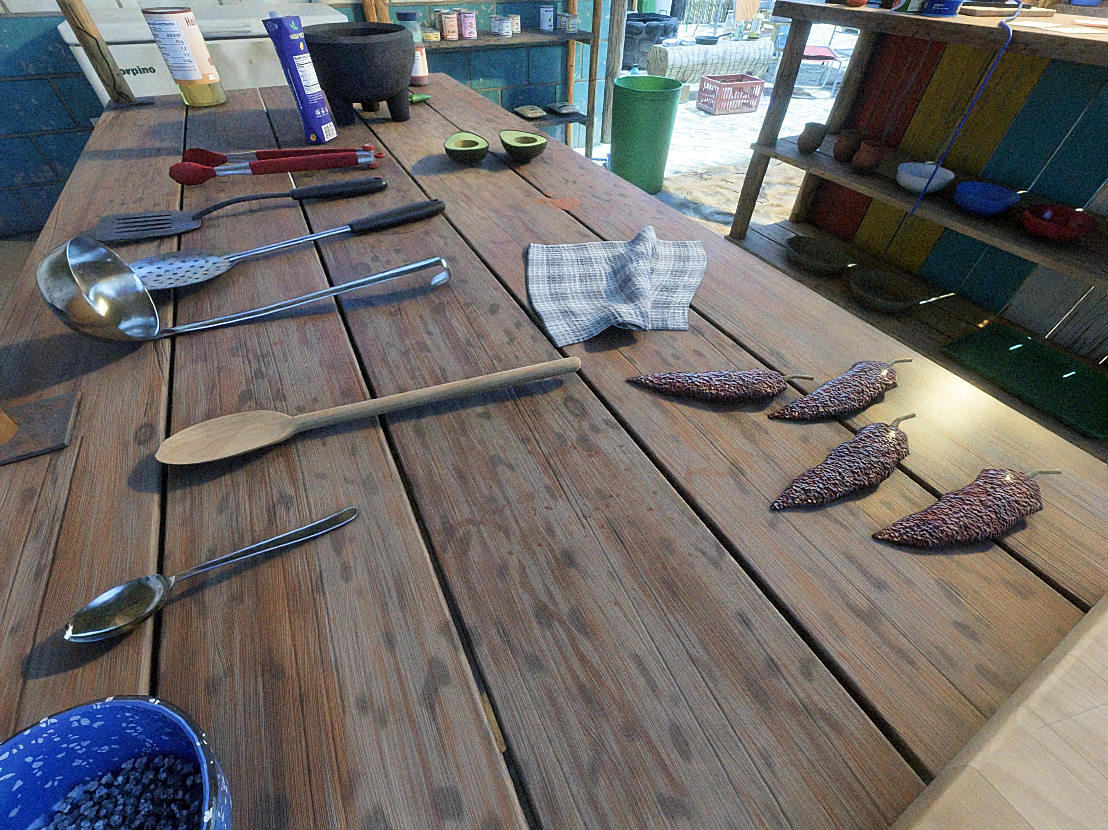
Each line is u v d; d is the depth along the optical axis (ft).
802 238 6.229
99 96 5.943
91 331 1.169
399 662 0.756
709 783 0.654
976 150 5.028
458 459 1.050
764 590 0.863
